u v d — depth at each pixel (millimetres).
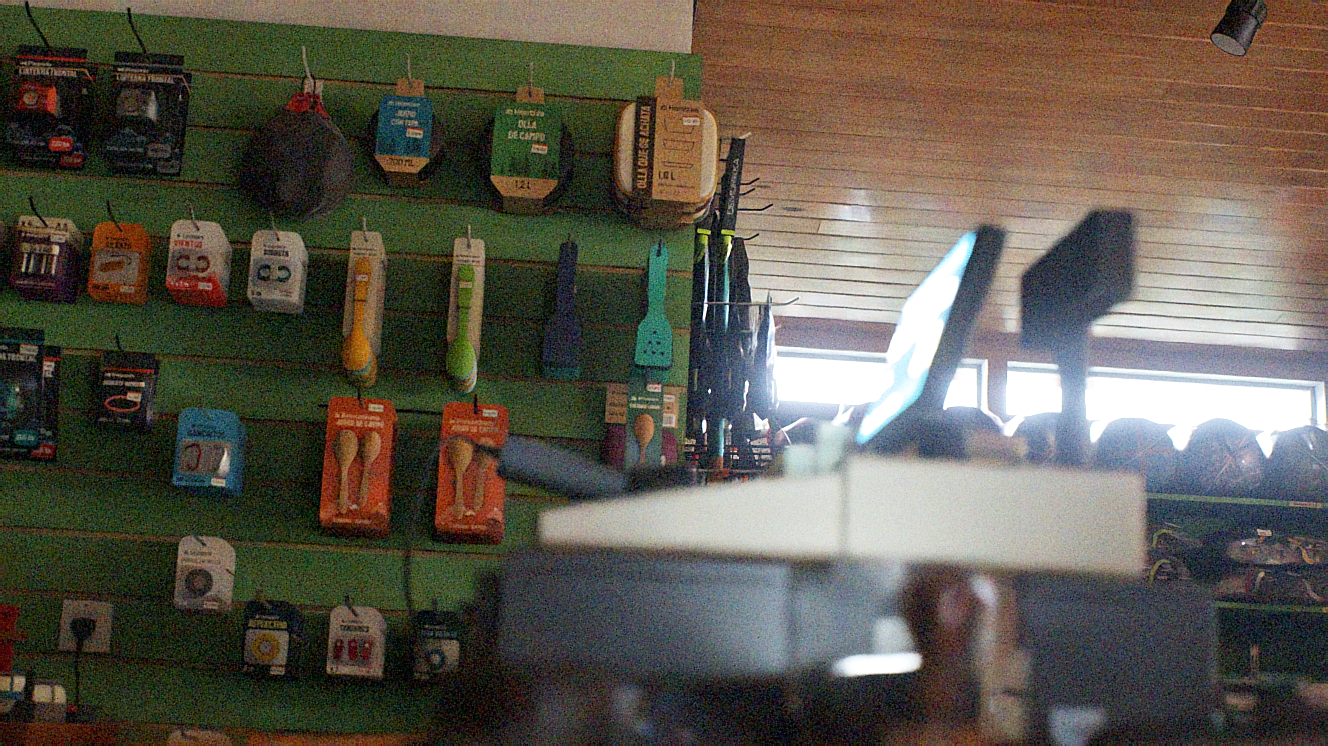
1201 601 957
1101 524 976
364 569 2797
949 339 1009
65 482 2786
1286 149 4587
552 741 496
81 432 2803
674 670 927
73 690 2724
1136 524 978
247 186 2840
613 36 3028
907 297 5358
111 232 2766
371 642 2620
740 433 4187
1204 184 4746
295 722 2742
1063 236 1041
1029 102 4429
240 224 2891
